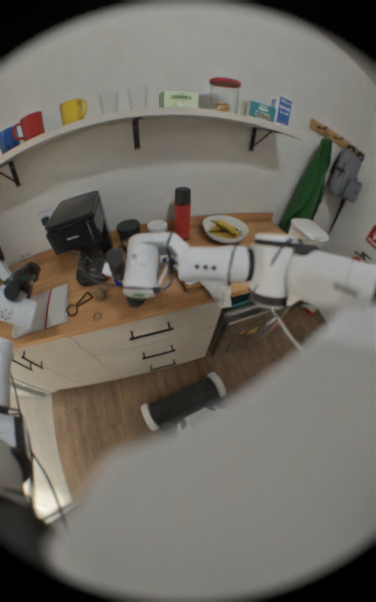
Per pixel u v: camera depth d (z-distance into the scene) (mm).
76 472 789
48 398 1115
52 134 265
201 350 1197
